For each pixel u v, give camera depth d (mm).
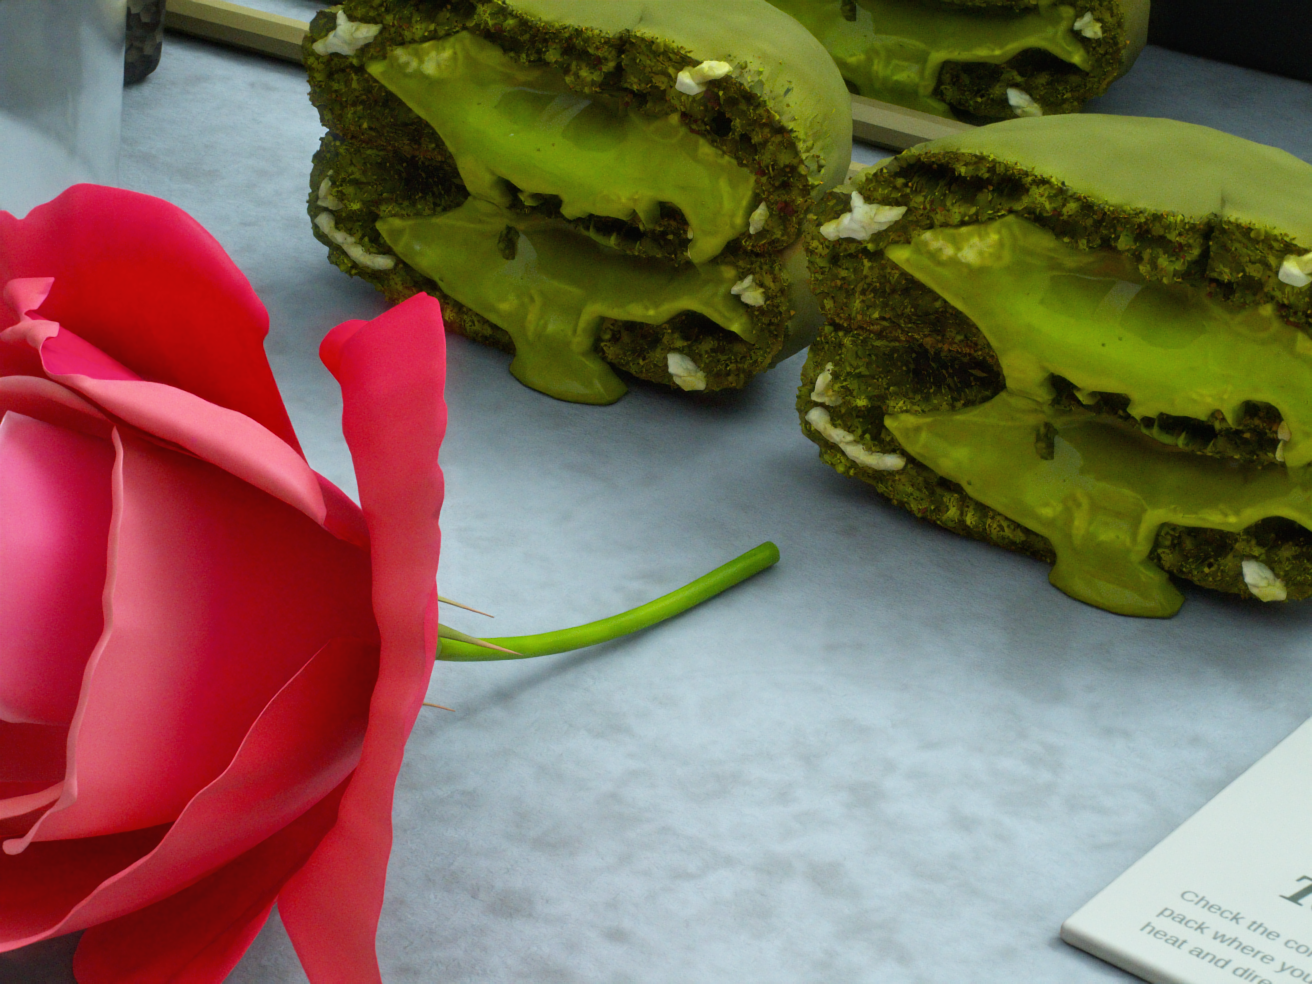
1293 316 464
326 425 528
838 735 462
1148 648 481
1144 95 637
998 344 482
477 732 461
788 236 509
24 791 415
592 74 515
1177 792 452
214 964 401
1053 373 485
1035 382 482
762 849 440
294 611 406
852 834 443
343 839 384
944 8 620
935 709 467
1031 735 463
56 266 427
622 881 434
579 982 417
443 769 453
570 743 459
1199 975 415
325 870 385
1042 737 462
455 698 467
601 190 518
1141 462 489
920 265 485
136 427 398
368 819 381
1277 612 489
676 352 529
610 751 458
